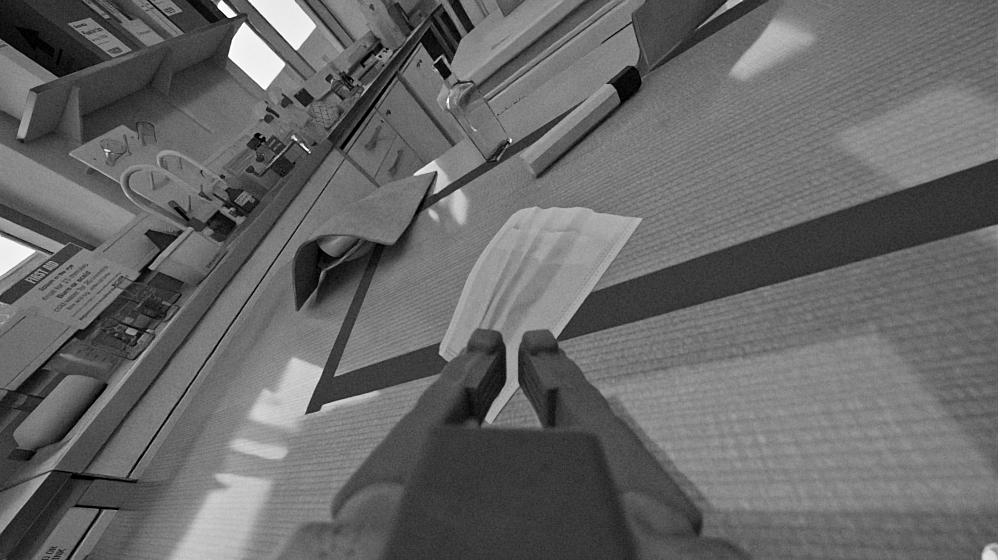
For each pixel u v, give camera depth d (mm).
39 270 987
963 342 112
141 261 1196
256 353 564
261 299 780
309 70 2921
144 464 602
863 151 167
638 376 169
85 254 1080
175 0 1429
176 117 1526
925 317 121
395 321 347
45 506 496
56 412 681
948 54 170
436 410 112
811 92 206
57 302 994
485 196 393
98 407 602
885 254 138
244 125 1808
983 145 140
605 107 323
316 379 377
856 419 116
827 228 157
